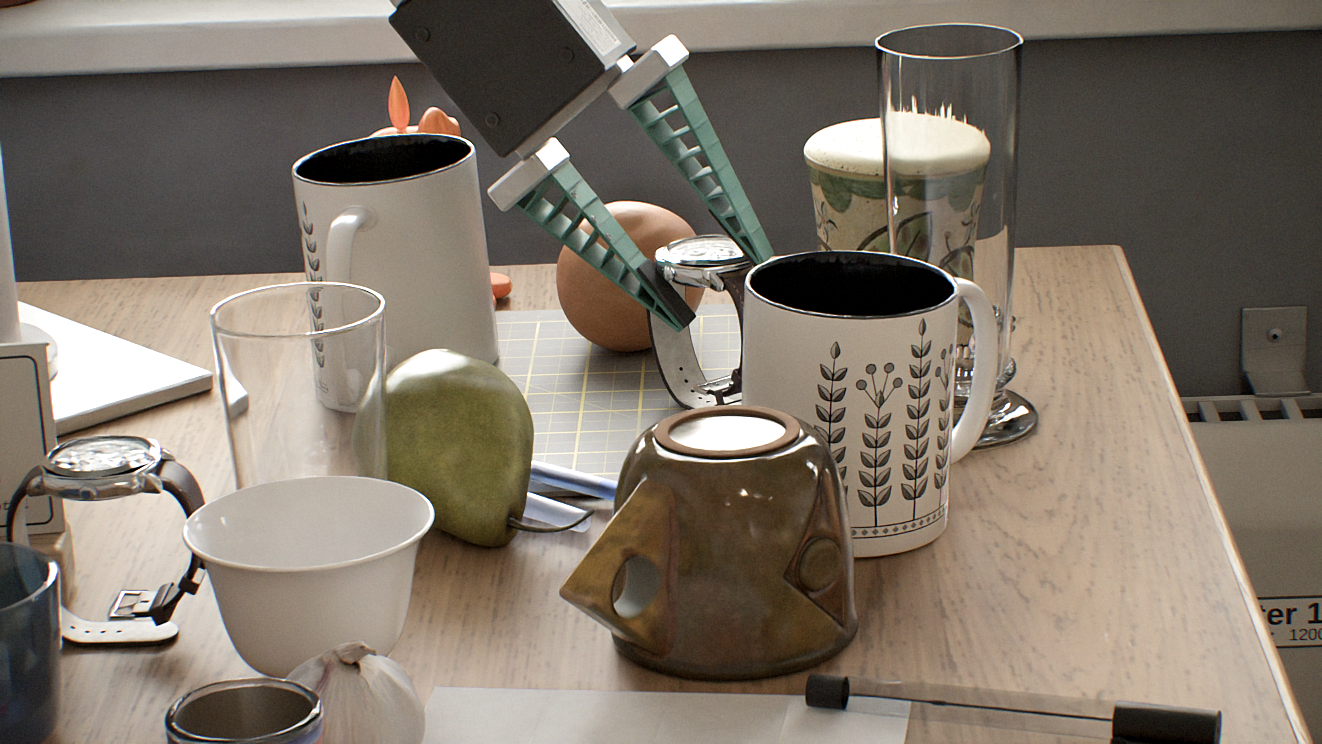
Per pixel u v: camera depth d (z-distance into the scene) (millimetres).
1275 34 1740
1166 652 1152
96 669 1177
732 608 1133
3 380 1213
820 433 1227
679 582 1135
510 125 1354
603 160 1770
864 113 1759
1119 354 1458
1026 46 1745
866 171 1397
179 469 1186
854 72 1752
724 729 1107
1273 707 1105
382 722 1058
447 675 1159
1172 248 1780
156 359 1482
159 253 1793
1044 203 1773
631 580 1146
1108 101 1754
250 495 1174
